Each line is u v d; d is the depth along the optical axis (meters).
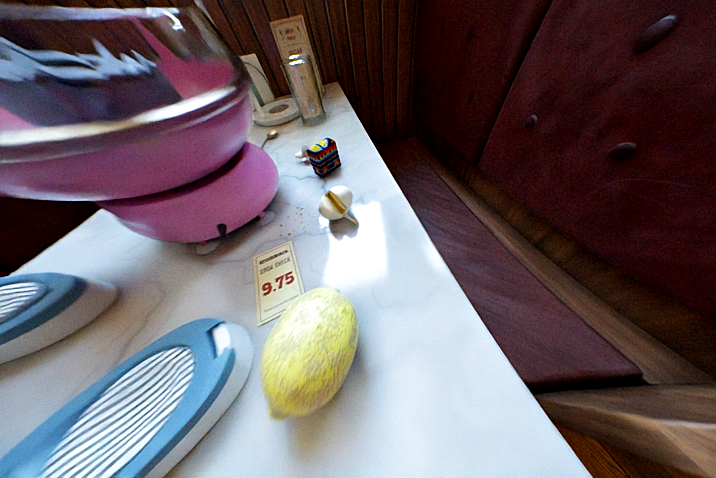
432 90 0.716
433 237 0.577
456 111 0.616
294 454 0.152
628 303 0.417
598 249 0.372
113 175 0.176
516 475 0.133
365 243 0.261
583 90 0.344
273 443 0.157
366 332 0.191
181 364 0.174
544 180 0.417
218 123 0.201
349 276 0.234
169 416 0.154
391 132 1.024
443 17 0.602
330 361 0.131
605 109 0.327
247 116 0.240
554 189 0.405
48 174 0.166
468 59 0.536
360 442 0.148
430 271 0.220
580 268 0.463
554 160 0.393
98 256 0.336
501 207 0.612
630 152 0.313
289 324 0.139
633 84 0.305
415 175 0.780
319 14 0.695
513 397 0.150
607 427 0.259
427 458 0.139
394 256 0.240
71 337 0.251
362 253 0.252
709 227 0.286
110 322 0.254
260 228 0.319
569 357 0.372
